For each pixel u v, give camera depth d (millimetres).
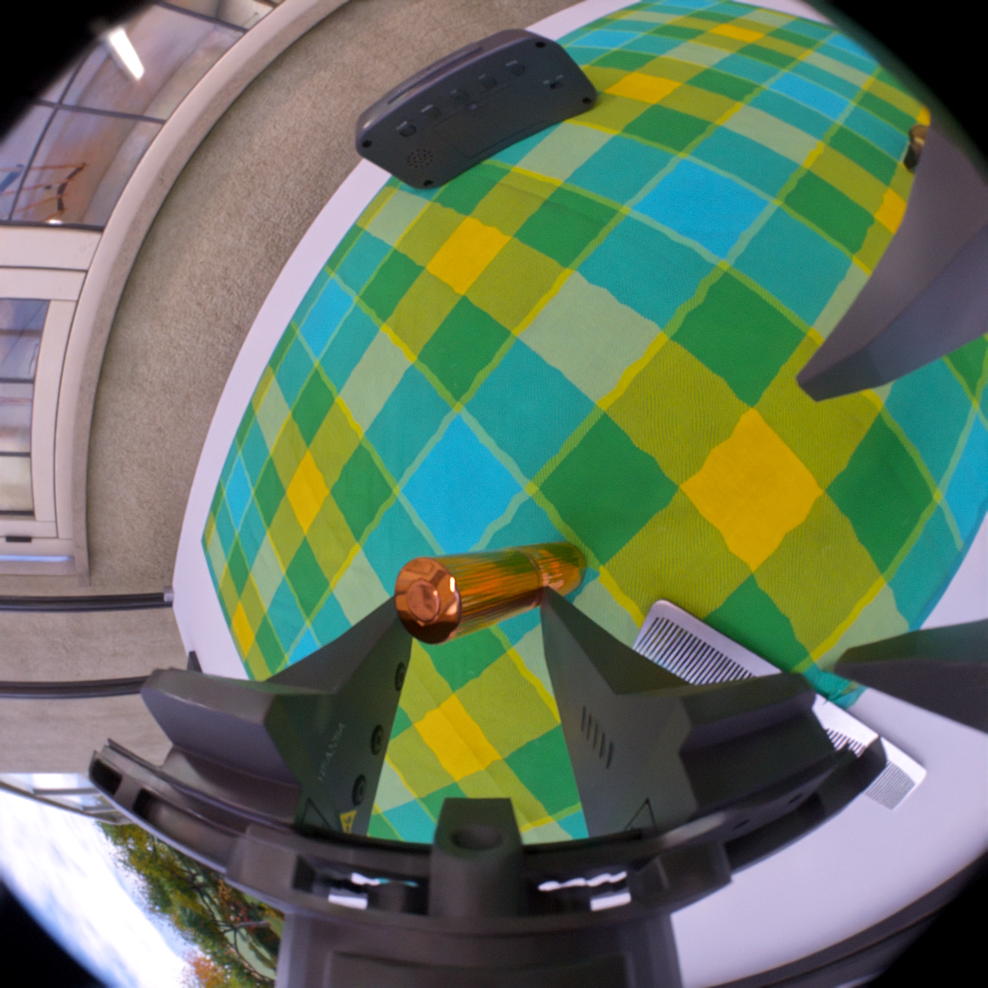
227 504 340
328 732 62
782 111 73
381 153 158
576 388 155
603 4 106
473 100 130
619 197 140
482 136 160
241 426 326
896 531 83
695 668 123
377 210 233
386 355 215
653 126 123
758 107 82
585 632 93
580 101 133
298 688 65
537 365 164
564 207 155
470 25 182
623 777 62
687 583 130
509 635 169
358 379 228
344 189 268
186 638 470
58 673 414
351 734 71
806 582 105
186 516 438
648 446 139
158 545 509
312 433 253
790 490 110
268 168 259
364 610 220
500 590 101
